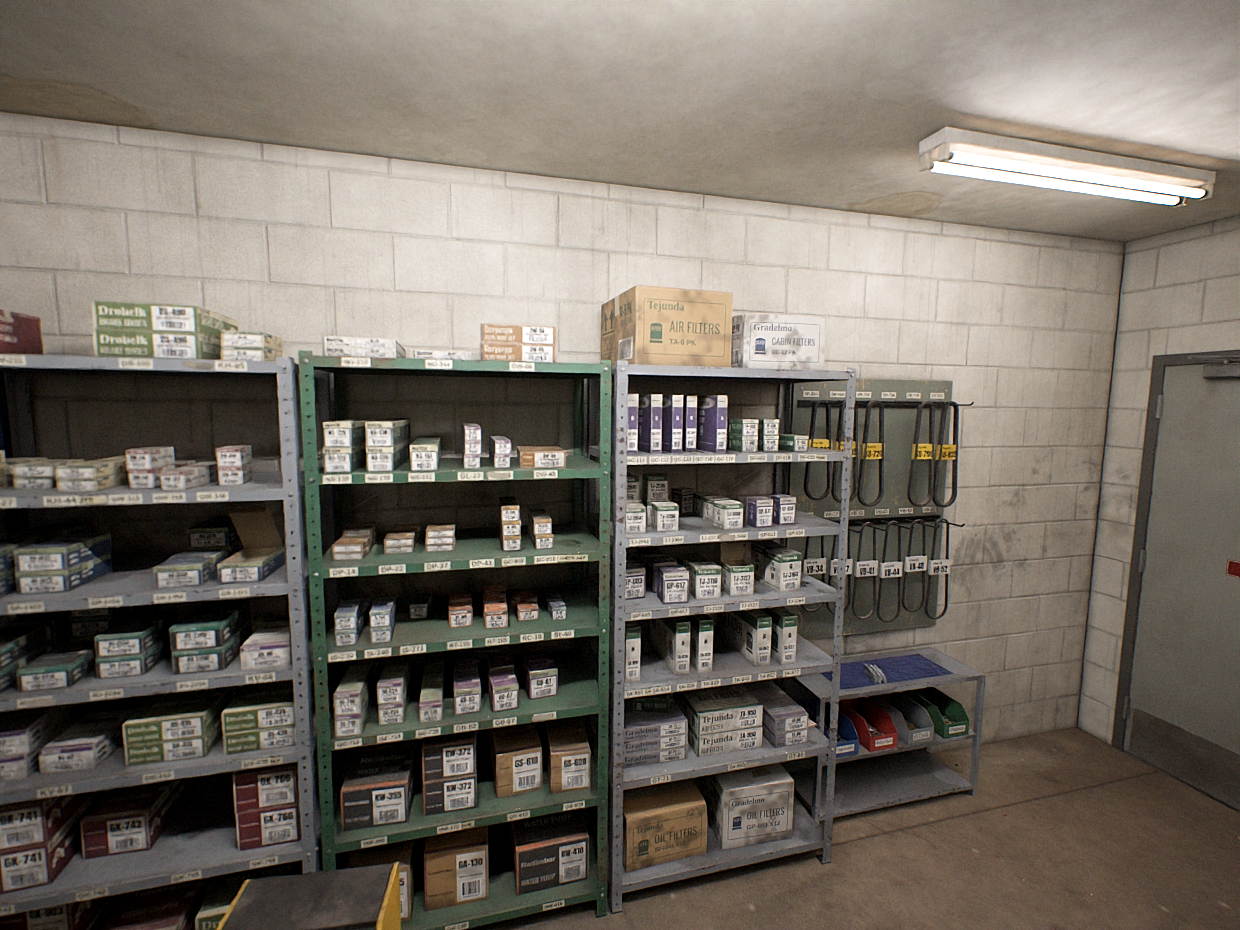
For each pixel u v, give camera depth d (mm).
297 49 1391
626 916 2006
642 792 2197
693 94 1573
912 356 2671
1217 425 2601
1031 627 3056
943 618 2888
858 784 2628
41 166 1755
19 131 1730
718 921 1990
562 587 2288
